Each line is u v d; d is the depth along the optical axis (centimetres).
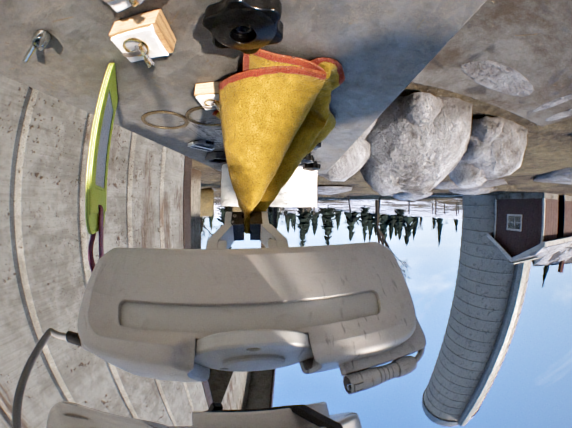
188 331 9.0
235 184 16.6
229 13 6.7
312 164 45.9
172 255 11.9
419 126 140.8
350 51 11.3
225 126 14.7
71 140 40.5
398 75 13.2
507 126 131.0
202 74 13.8
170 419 70.4
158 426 5.5
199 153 39.0
